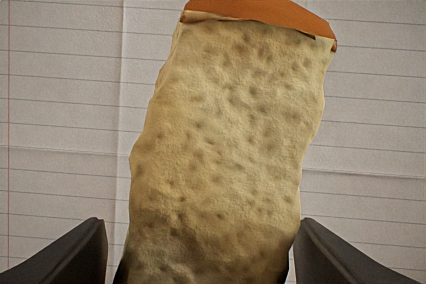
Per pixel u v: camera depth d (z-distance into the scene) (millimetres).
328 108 217
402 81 213
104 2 215
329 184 222
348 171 221
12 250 237
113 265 235
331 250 116
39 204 232
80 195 230
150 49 217
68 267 109
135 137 224
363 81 214
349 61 213
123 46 218
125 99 222
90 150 226
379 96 214
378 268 105
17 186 231
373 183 221
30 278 99
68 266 109
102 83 221
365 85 214
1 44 221
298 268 143
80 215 232
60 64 221
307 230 132
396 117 215
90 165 228
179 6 213
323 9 210
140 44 217
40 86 223
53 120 225
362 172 220
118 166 227
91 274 129
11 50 221
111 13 216
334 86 215
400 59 211
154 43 217
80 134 225
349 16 210
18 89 224
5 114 226
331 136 218
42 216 233
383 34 210
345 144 219
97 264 135
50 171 229
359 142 218
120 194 229
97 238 135
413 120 215
